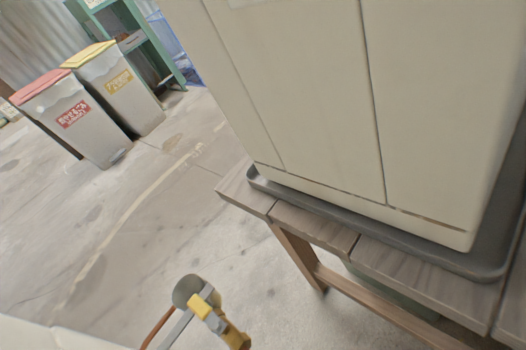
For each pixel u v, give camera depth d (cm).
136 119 183.9
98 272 116.4
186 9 23.3
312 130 25.1
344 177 27.7
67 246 137.7
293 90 22.6
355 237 31.5
